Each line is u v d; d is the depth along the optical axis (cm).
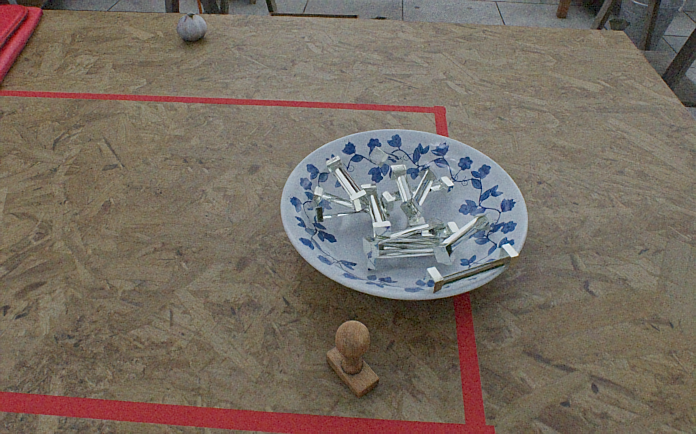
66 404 38.7
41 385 39.9
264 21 93.5
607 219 55.0
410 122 68.7
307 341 43.3
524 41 88.6
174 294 46.8
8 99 72.3
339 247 48.7
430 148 56.5
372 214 46.8
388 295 40.2
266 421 38.0
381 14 298.4
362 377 39.1
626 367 41.6
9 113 69.6
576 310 45.9
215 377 40.7
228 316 45.1
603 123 69.2
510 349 42.9
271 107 71.2
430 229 48.0
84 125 67.5
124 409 38.5
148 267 49.2
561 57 84.1
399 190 50.8
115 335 43.4
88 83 75.9
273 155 62.8
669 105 73.1
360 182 55.7
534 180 59.8
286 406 39.0
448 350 42.8
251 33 89.5
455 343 43.3
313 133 66.5
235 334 43.7
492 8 308.3
